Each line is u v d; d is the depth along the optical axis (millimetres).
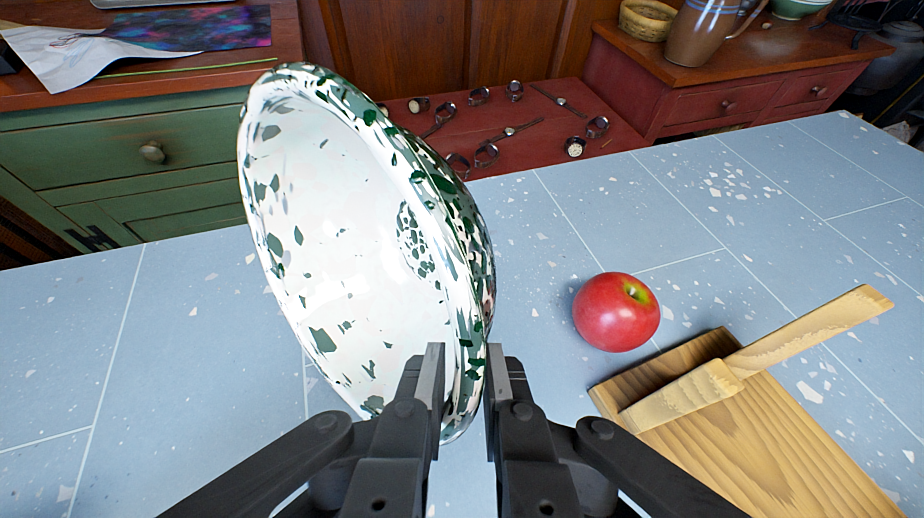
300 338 192
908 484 254
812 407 286
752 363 243
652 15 1026
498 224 400
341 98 88
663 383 278
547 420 91
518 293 344
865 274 373
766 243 395
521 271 361
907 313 344
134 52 521
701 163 484
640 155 491
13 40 513
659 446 250
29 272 341
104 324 310
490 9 938
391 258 205
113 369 287
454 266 84
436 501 239
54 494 235
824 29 1060
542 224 403
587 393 287
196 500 62
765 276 367
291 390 281
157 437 257
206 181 675
